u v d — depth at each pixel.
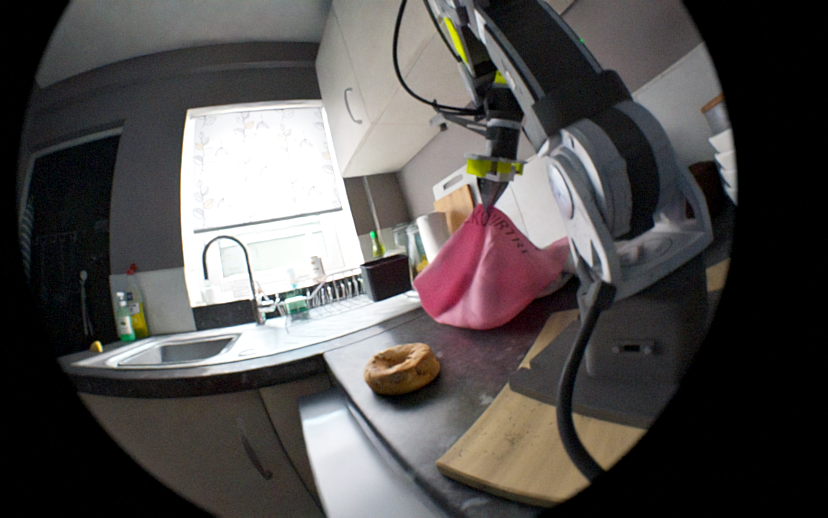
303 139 1.195
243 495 0.179
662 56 0.204
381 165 1.040
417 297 0.666
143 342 0.475
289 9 1.092
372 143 0.822
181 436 0.201
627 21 0.245
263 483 0.213
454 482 0.065
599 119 0.094
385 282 0.602
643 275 0.066
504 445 0.073
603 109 0.096
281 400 0.313
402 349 0.246
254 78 1.181
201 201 0.896
